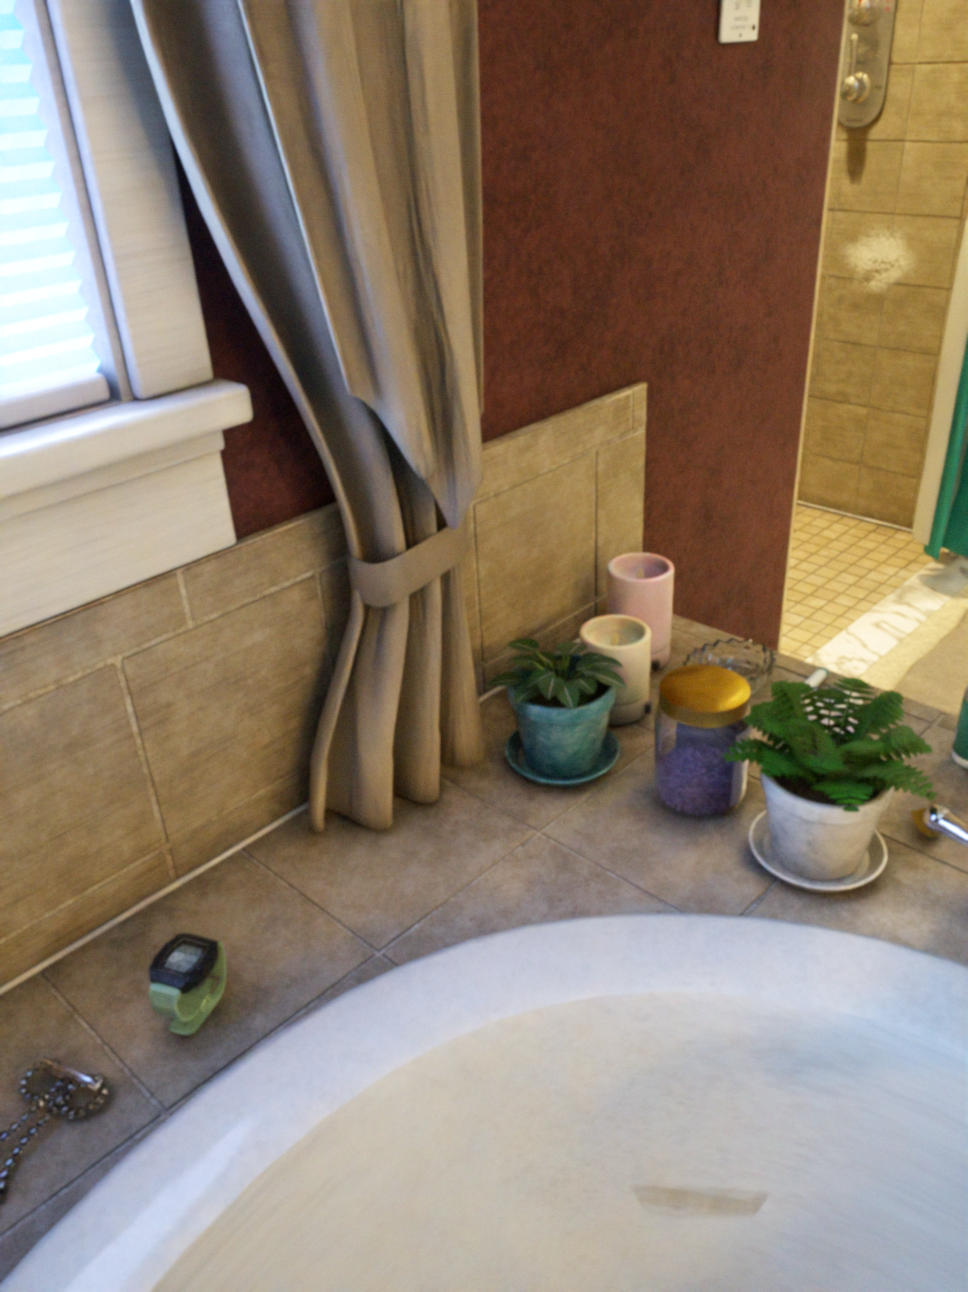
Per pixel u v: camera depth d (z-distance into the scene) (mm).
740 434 1493
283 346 831
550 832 1023
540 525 1209
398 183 752
